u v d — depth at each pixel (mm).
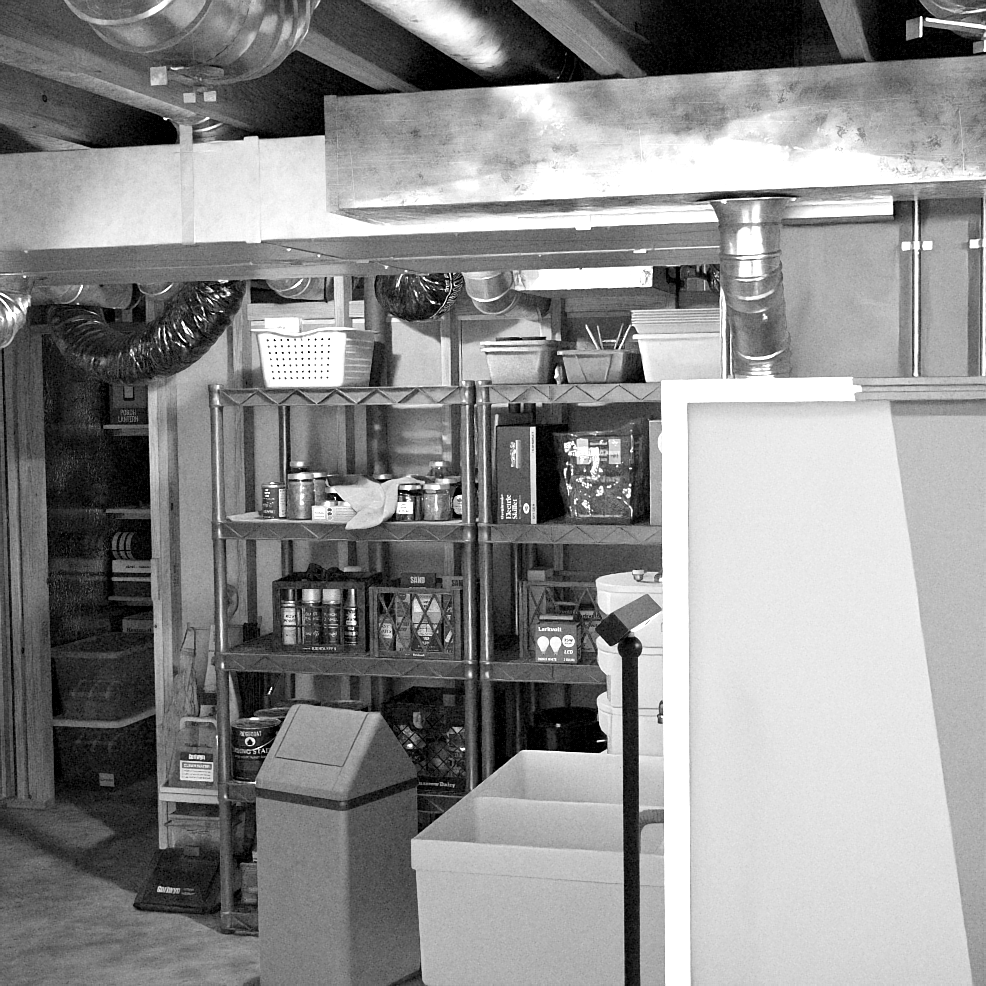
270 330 5371
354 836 4806
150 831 6859
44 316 7577
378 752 4892
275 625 5471
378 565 5968
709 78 2768
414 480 5399
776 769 2234
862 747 2199
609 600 4321
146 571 8083
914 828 2187
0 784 7249
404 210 2977
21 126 3294
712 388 2203
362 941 4848
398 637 5336
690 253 3755
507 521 5208
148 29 1630
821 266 3113
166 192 3374
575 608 5278
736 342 3013
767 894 2248
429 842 3464
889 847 2197
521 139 2861
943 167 2673
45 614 7239
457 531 5233
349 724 4917
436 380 6055
